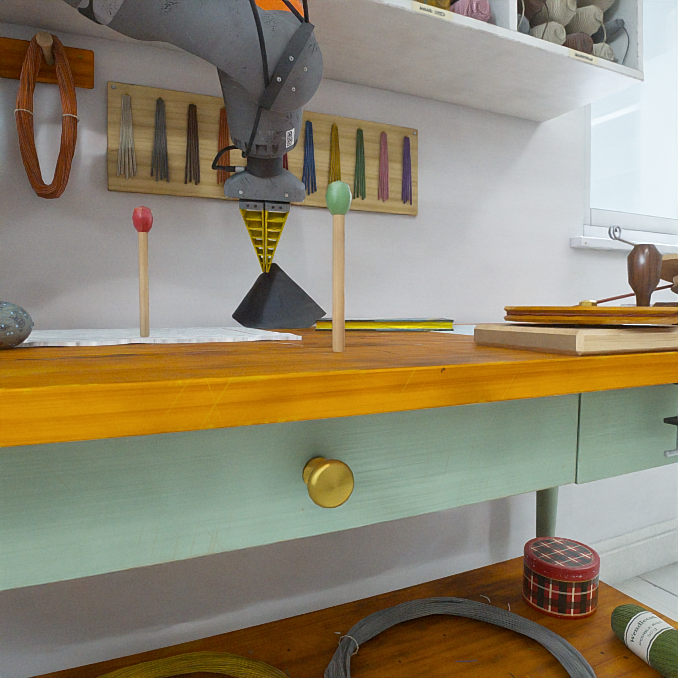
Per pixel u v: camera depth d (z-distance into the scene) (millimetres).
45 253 812
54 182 757
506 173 1186
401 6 747
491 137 1163
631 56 980
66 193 820
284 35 569
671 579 1420
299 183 768
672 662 740
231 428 324
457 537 1186
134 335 589
